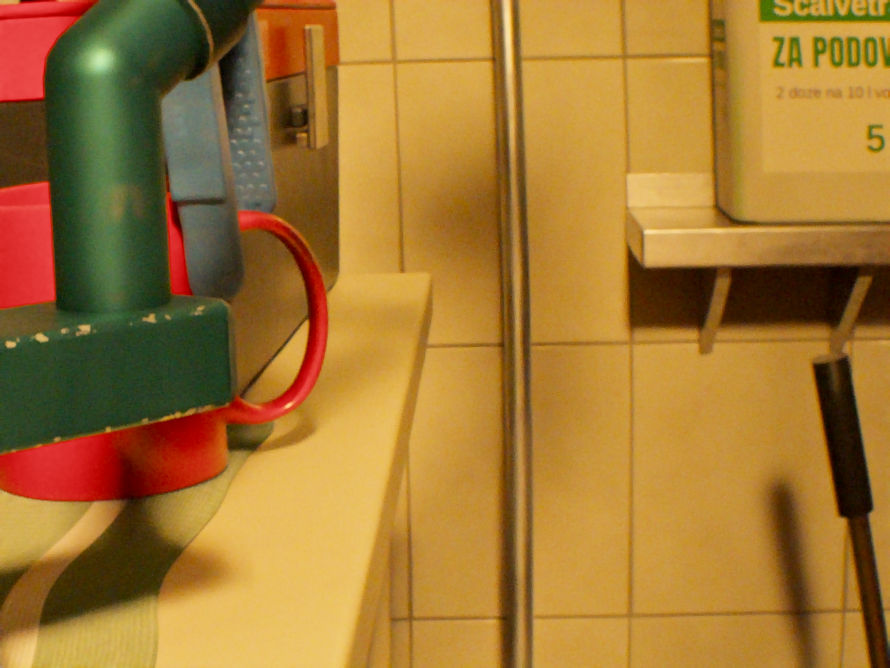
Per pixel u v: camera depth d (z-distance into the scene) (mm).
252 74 656
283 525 603
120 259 429
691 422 1712
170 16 431
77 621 512
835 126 1489
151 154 429
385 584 1191
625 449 1728
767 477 1708
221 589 539
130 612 517
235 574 553
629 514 1739
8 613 524
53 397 410
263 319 847
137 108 425
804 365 1683
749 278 1678
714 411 1706
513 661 1640
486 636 1784
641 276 1696
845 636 1721
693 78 1654
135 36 425
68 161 427
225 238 621
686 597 1742
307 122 930
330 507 622
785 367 1687
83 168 426
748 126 1505
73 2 745
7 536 605
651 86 1663
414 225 1725
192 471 649
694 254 1515
